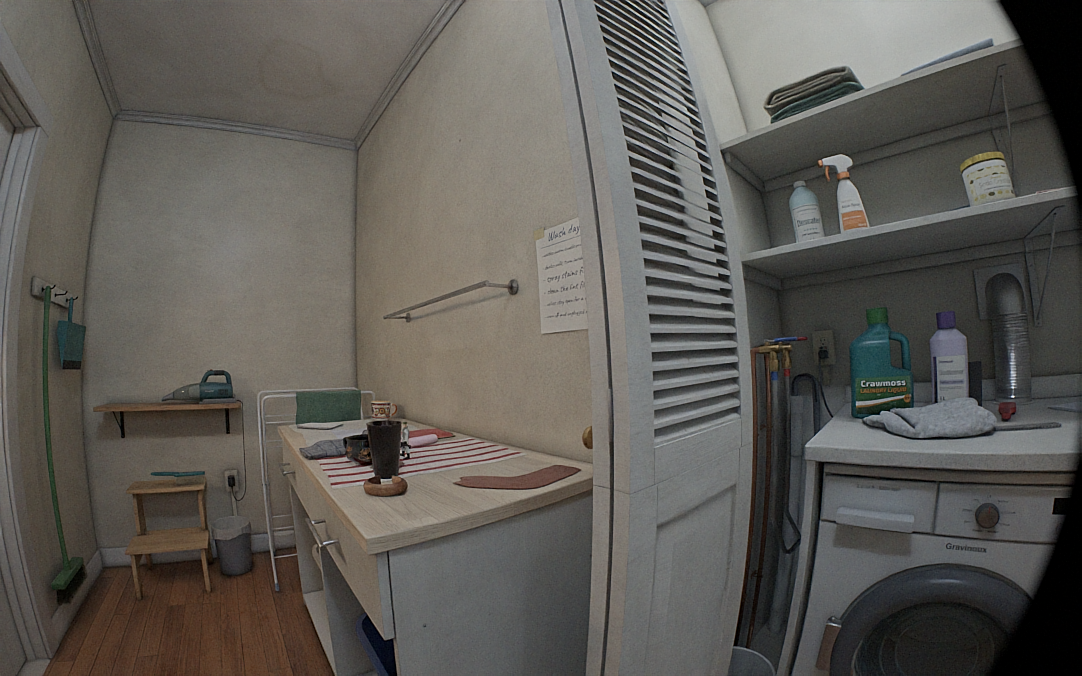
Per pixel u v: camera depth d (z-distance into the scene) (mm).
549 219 999
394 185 1945
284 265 2273
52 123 1057
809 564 622
